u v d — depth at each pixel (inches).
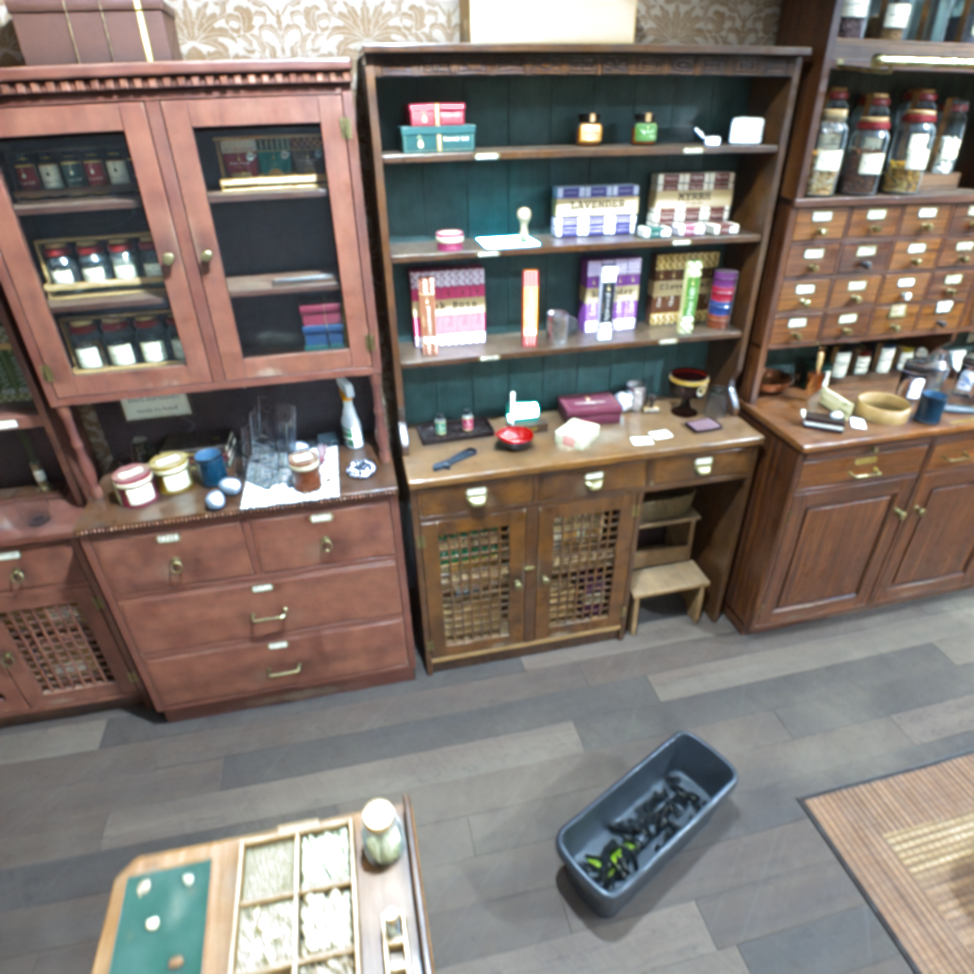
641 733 82.77
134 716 86.05
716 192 76.13
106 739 82.86
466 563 82.83
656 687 89.23
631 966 59.98
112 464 78.27
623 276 79.10
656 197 74.96
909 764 77.72
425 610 84.91
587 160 73.79
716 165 77.38
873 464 81.67
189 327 63.90
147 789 76.67
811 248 76.48
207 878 39.39
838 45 66.22
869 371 94.08
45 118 52.38
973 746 79.56
